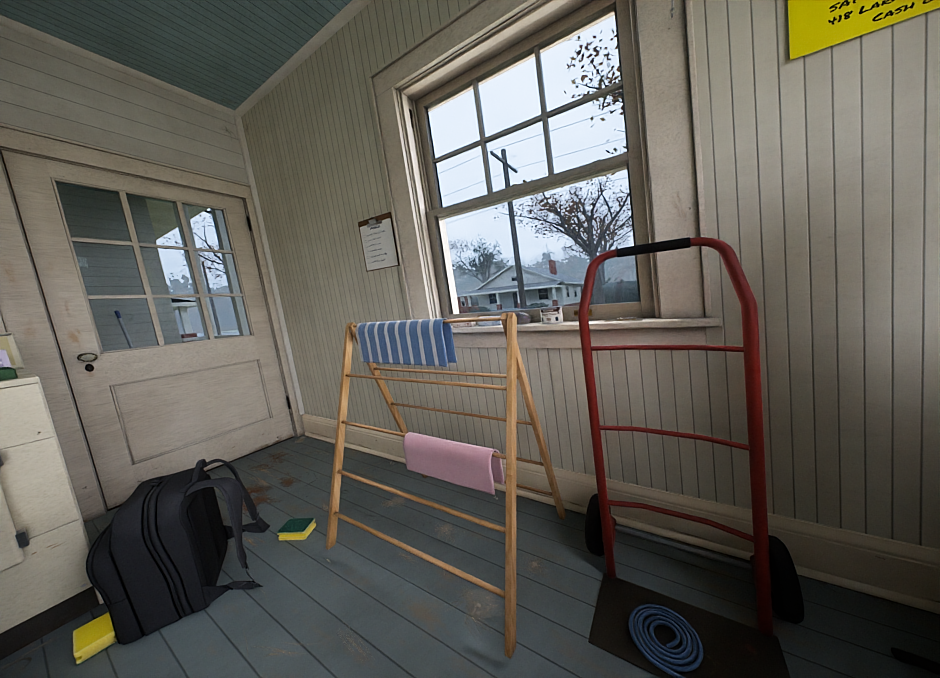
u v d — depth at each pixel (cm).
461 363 133.5
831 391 75.5
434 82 124.7
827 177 70.0
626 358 98.6
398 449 162.3
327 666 69.9
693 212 82.1
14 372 81.3
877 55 63.7
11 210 121.5
